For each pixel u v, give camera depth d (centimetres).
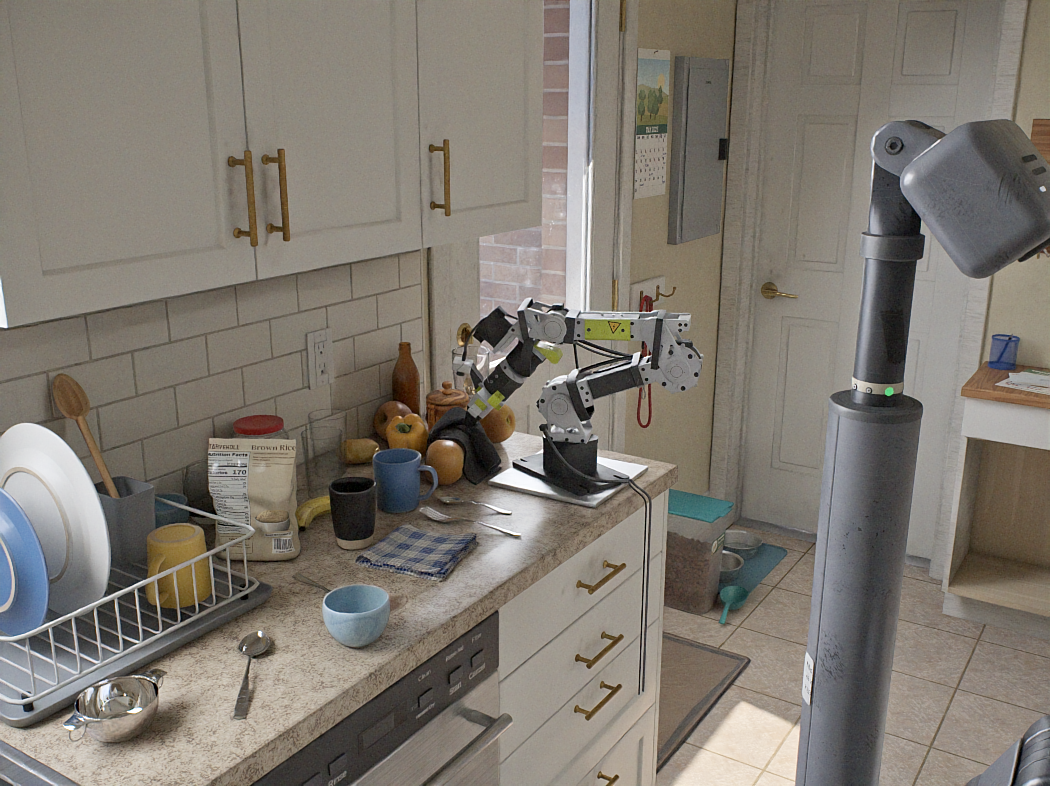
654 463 208.7
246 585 148.7
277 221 149.3
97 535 132.0
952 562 328.1
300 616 147.3
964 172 50.3
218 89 136.8
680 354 185.4
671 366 186.1
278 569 161.8
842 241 366.5
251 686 129.9
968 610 334.1
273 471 160.7
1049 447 300.0
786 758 264.8
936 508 370.3
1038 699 291.1
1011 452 339.3
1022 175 49.7
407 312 228.2
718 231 362.6
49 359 157.2
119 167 127.1
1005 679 301.0
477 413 191.2
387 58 164.5
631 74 295.3
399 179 170.6
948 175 50.7
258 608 149.5
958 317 350.7
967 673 304.0
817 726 65.0
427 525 178.4
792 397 390.0
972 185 50.2
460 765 144.9
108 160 125.7
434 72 173.6
